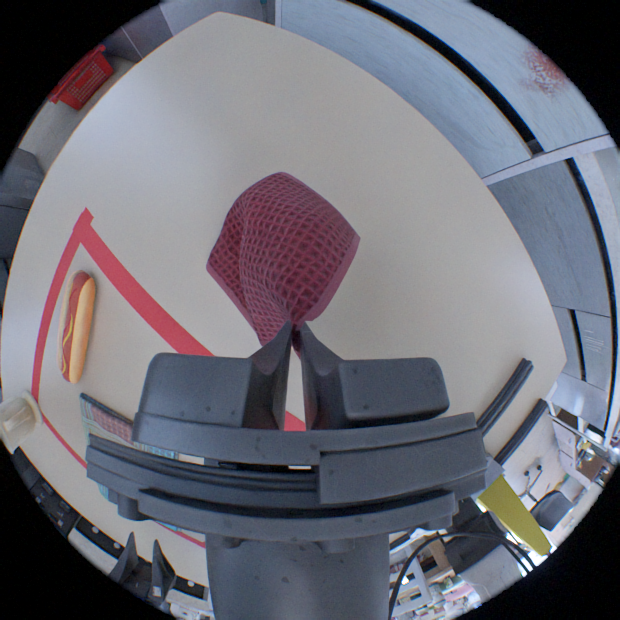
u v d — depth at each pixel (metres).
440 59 0.197
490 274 0.248
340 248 0.159
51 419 0.206
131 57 0.589
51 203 0.170
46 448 0.209
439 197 0.228
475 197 0.233
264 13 0.440
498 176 0.329
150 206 0.197
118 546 0.263
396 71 0.278
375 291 0.234
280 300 0.147
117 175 0.185
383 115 0.209
